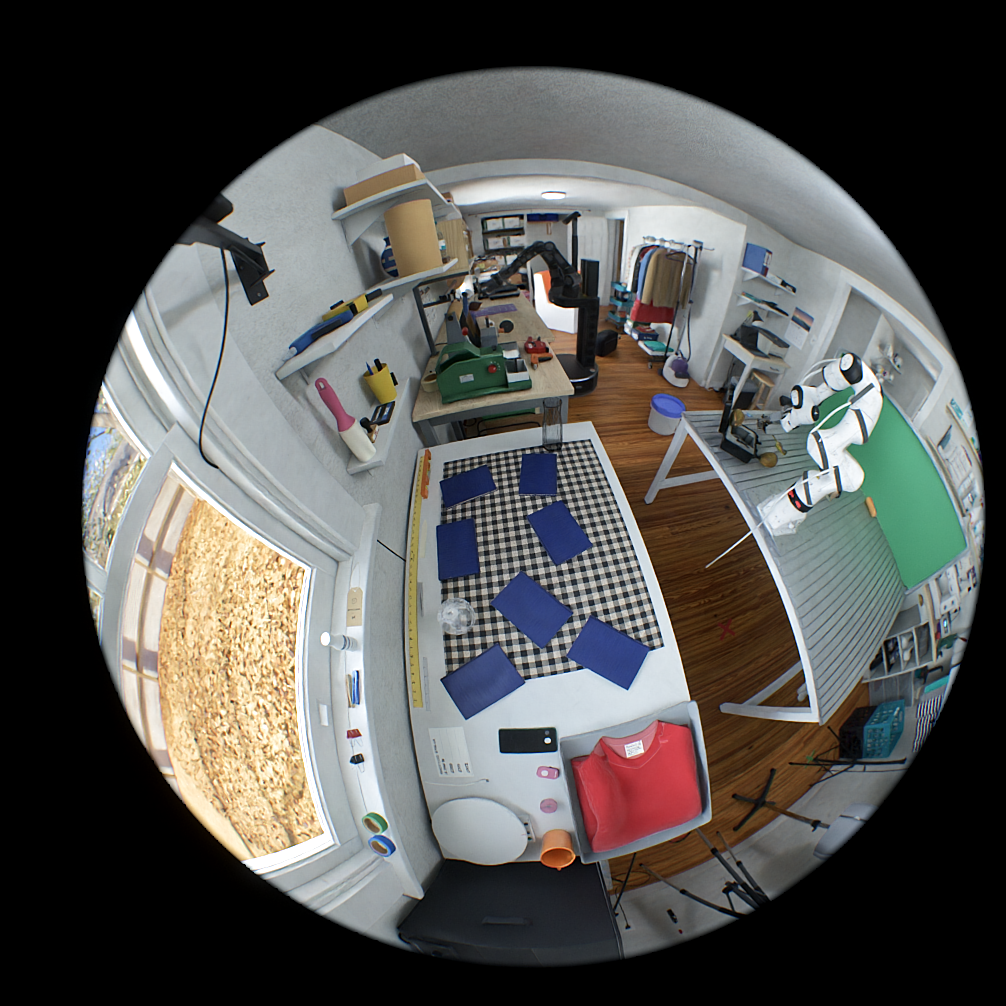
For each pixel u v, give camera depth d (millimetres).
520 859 292
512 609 680
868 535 644
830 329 958
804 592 597
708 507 1687
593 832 328
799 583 617
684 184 641
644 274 1930
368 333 636
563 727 521
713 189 532
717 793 696
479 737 513
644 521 1662
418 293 977
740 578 1391
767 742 792
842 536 685
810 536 685
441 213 980
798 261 819
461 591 724
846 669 396
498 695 563
